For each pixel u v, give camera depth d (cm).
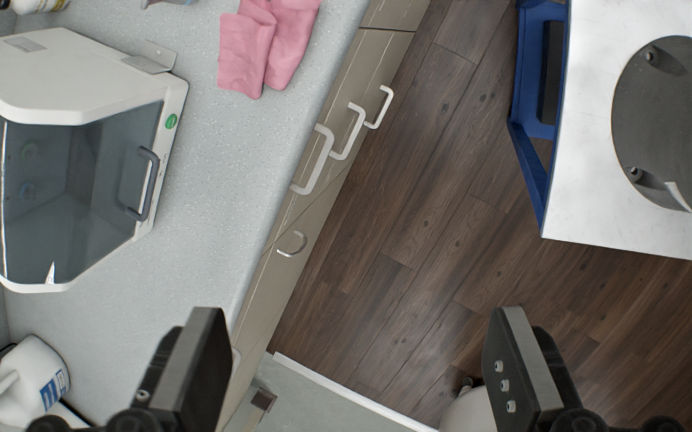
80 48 51.3
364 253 162.0
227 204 61.6
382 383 183.1
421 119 139.0
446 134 138.7
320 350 184.5
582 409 7.4
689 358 141.0
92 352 86.1
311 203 103.2
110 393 90.6
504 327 10.0
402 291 163.8
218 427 152.3
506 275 150.8
